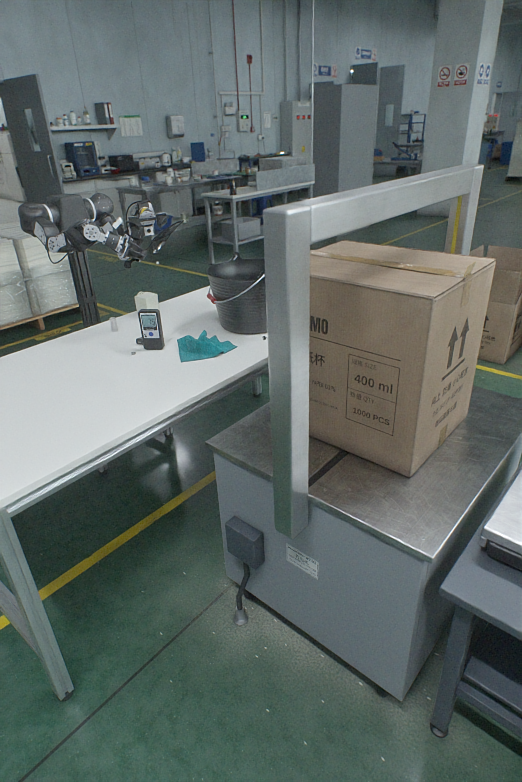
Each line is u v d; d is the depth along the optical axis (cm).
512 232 679.5
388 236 691.2
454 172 132.0
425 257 132.4
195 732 136.4
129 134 823.4
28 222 195.5
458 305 115.7
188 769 128.7
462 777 124.8
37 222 192.2
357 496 120.7
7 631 166.5
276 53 1016.0
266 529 142.5
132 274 567.4
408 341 110.8
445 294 107.0
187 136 910.9
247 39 950.9
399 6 1286.7
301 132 1093.1
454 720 136.5
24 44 673.3
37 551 197.6
